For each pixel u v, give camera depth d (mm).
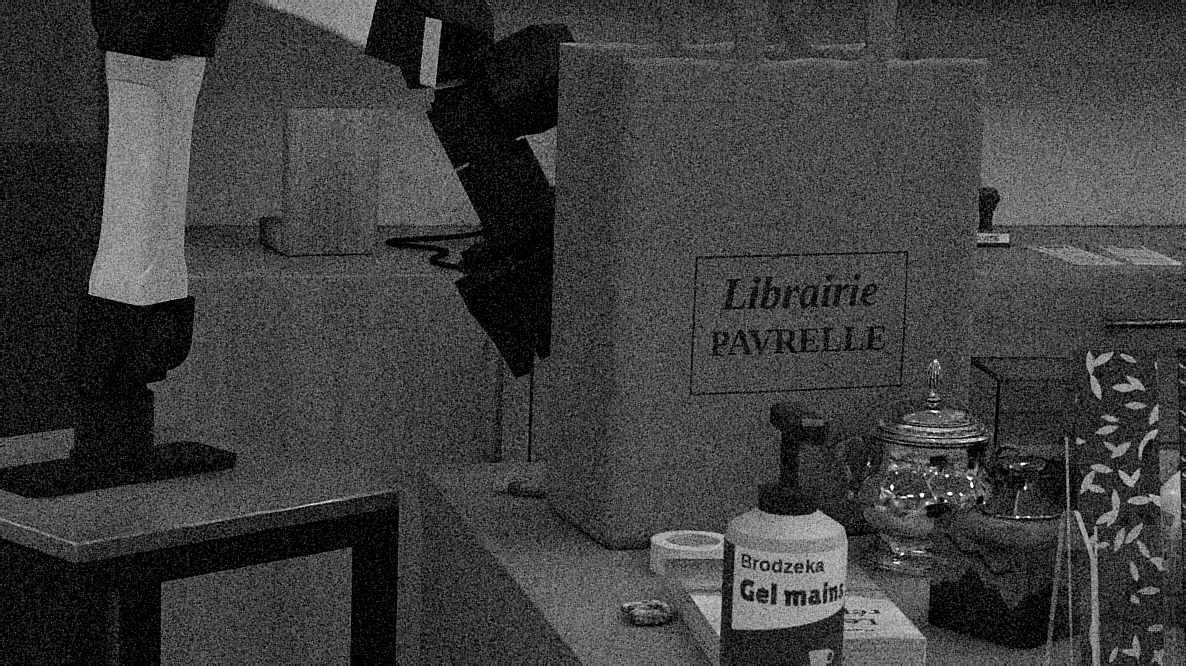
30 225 3567
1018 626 1762
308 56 3595
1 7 3515
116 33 2249
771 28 3724
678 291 1952
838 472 2019
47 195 3566
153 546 2189
